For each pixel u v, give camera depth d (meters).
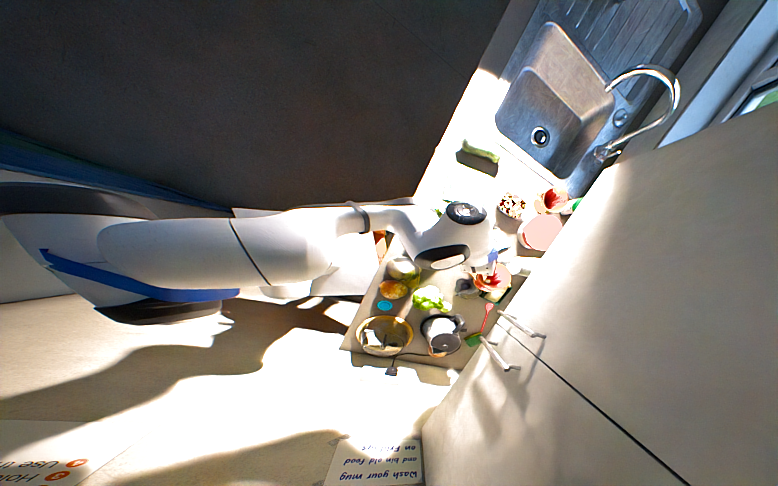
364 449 0.596
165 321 0.308
